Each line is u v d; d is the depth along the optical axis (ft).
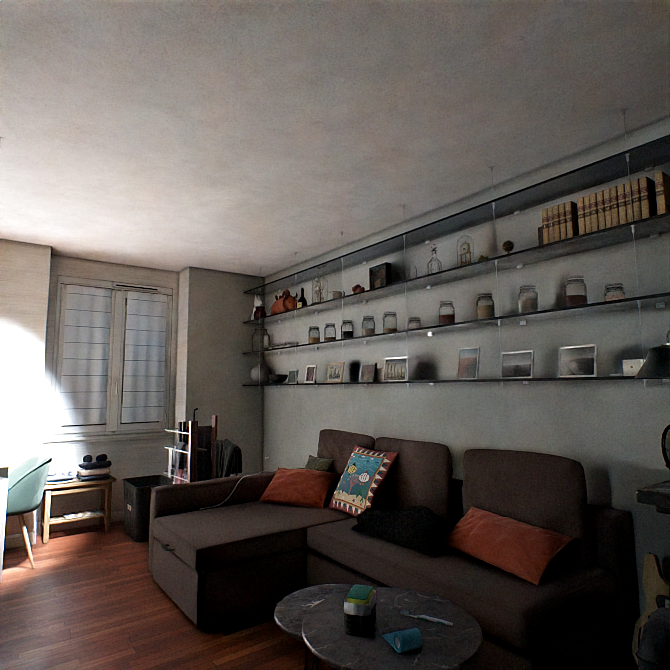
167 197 10.134
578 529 6.917
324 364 14.111
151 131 7.536
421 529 7.674
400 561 7.265
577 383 8.119
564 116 7.206
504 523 7.308
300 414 14.991
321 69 6.100
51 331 14.161
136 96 6.633
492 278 9.609
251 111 7.013
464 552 7.336
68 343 14.253
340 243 13.455
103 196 10.056
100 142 7.859
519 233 9.181
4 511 10.196
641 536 7.211
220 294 16.395
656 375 3.653
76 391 14.281
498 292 9.477
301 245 13.615
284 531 8.881
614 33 5.516
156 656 7.259
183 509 10.248
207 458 13.251
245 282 17.003
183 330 15.903
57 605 9.004
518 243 9.185
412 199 10.344
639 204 6.902
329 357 13.930
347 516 9.798
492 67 6.087
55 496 13.830
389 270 11.487
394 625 5.482
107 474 14.175
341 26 5.377
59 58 5.861
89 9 5.109
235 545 8.264
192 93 6.575
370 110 7.011
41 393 13.026
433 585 6.532
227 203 10.487
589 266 8.076
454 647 5.009
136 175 9.081
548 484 7.259
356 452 10.642
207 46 5.675
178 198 10.192
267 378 16.127
